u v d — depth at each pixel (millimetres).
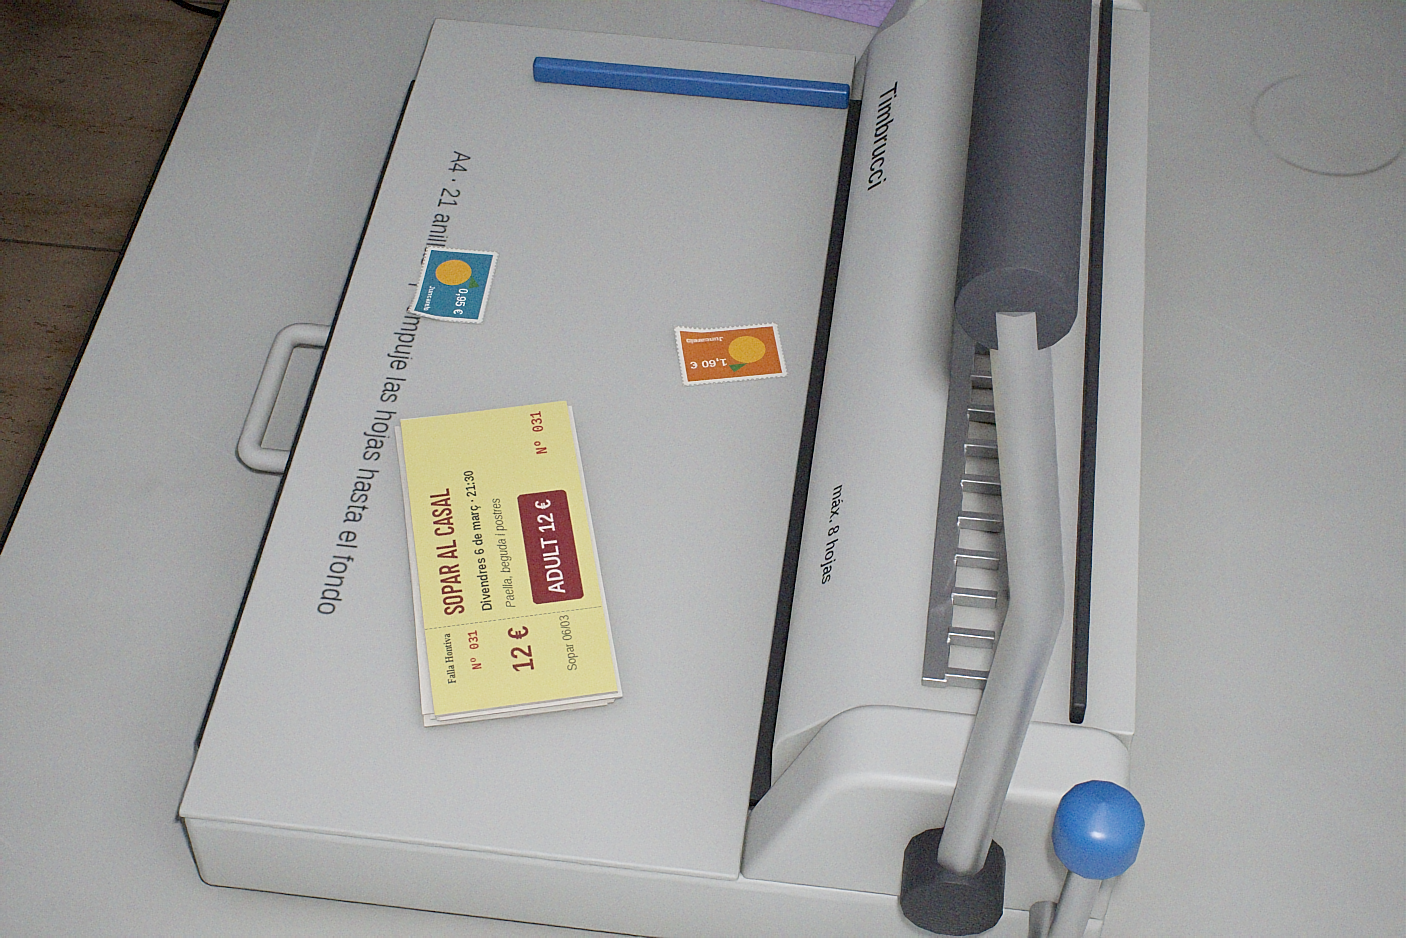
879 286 796
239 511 853
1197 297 923
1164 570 837
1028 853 672
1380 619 823
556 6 1036
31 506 854
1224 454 871
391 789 720
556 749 730
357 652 753
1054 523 546
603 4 1037
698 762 727
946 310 776
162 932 743
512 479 791
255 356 902
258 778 723
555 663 742
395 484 798
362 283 859
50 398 2110
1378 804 775
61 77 2389
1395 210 955
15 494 2039
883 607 698
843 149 905
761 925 719
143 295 922
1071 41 538
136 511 853
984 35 546
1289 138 982
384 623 761
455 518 780
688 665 750
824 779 665
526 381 828
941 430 743
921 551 712
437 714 730
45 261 2221
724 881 705
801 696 698
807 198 888
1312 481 863
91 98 2369
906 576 706
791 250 870
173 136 982
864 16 1025
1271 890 754
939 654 682
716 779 723
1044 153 510
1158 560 840
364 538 783
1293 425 881
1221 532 848
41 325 2168
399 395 824
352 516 789
